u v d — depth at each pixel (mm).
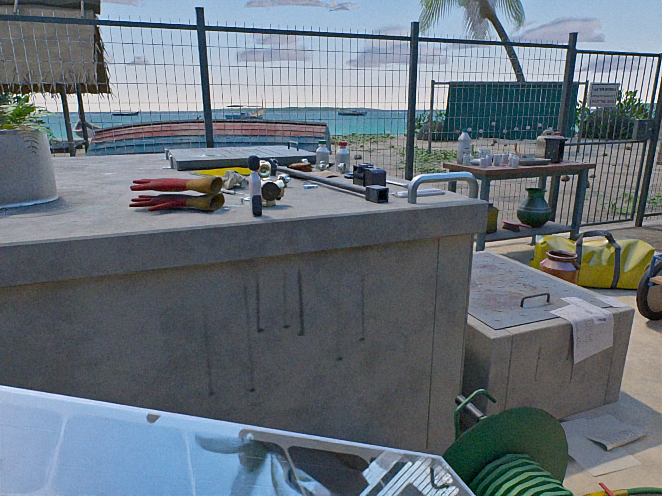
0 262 1015
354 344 1438
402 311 1470
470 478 1005
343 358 1436
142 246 1112
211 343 1270
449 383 1622
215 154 2488
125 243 1096
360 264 1372
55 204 1430
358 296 1398
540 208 3962
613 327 1923
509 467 979
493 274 2339
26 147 1388
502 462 995
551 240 3383
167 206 1292
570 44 4177
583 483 1619
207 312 1243
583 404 1984
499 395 1785
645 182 4970
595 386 1981
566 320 1838
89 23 2879
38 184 1434
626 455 1747
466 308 1589
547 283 2214
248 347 1312
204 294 1227
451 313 1544
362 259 1370
